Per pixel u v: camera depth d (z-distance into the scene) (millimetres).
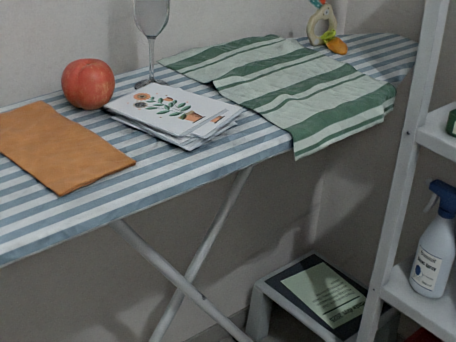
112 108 981
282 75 1164
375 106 1084
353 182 1711
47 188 824
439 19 1004
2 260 724
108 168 856
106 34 1136
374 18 1488
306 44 1312
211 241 1276
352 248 1792
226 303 1750
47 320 1341
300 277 1724
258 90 1104
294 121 1009
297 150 984
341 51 1268
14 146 900
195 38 1276
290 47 1278
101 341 1483
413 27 1412
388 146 1580
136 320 1533
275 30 1414
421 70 1057
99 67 985
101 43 1138
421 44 1040
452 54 1356
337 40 1284
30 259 1242
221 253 1637
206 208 1523
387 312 1625
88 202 802
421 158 1512
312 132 994
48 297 1315
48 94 1061
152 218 1418
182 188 870
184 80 1129
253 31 1372
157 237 1455
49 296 1316
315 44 1300
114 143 930
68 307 1366
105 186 834
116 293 1446
